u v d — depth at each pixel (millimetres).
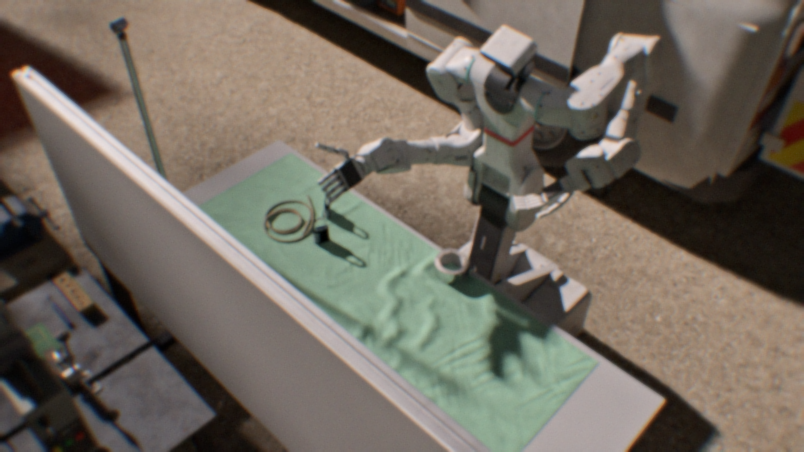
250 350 1533
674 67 2878
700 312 3103
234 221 2336
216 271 1422
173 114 4137
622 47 1898
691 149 3030
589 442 1771
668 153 3129
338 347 1195
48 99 1720
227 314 1519
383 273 2176
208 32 4844
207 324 1677
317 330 1220
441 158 2176
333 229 2315
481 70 1937
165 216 1478
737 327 3045
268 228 2314
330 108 4201
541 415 1824
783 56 2599
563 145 3577
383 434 1221
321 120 4112
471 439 1074
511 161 2061
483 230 2332
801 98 2757
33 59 4563
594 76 1803
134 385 1807
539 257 2819
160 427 1722
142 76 4431
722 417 2724
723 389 2816
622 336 3002
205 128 4041
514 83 1877
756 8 2549
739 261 3331
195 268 1515
